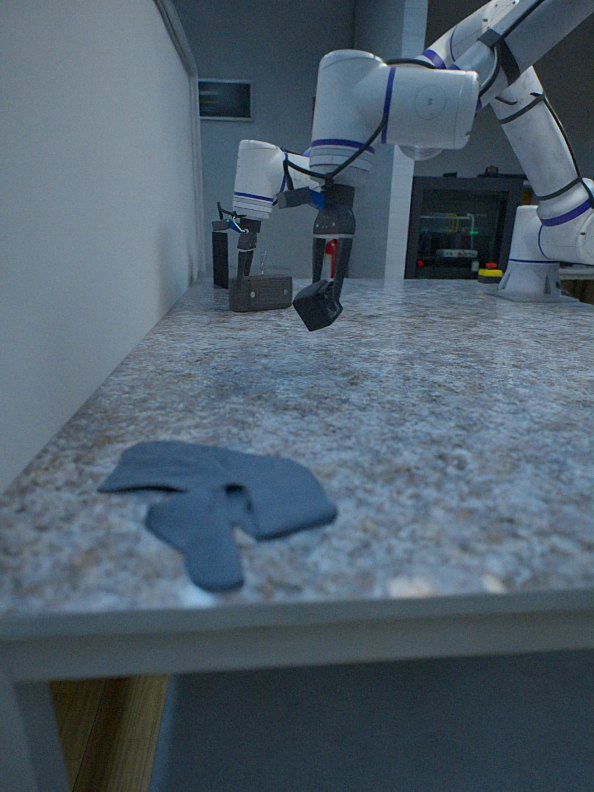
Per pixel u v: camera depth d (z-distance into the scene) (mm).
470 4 3195
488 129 3452
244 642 348
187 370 815
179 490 457
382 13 2511
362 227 3015
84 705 1148
